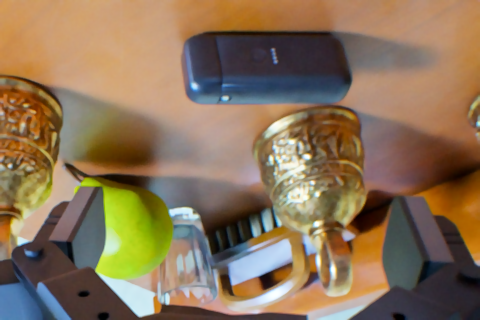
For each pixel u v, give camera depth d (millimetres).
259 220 482
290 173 366
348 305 493
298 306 507
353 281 479
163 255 416
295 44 304
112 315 116
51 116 341
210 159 412
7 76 329
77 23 299
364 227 484
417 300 114
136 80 338
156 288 614
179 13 297
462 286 125
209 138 390
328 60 301
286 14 301
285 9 298
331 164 357
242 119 374
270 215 474
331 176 354
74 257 157
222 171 426
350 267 344
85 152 397
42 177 329
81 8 291
